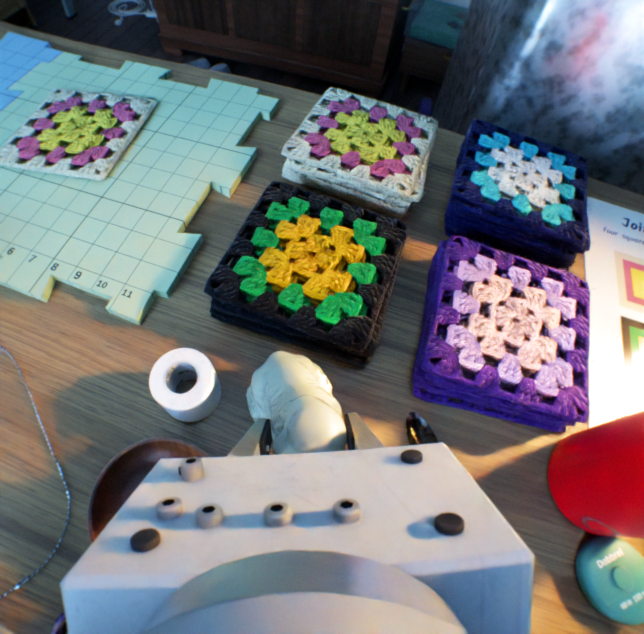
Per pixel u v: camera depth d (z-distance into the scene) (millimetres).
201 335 316
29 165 369
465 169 365
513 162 376
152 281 324
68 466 264
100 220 350
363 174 361
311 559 62
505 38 520
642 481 195
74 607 67
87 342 307
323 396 228
